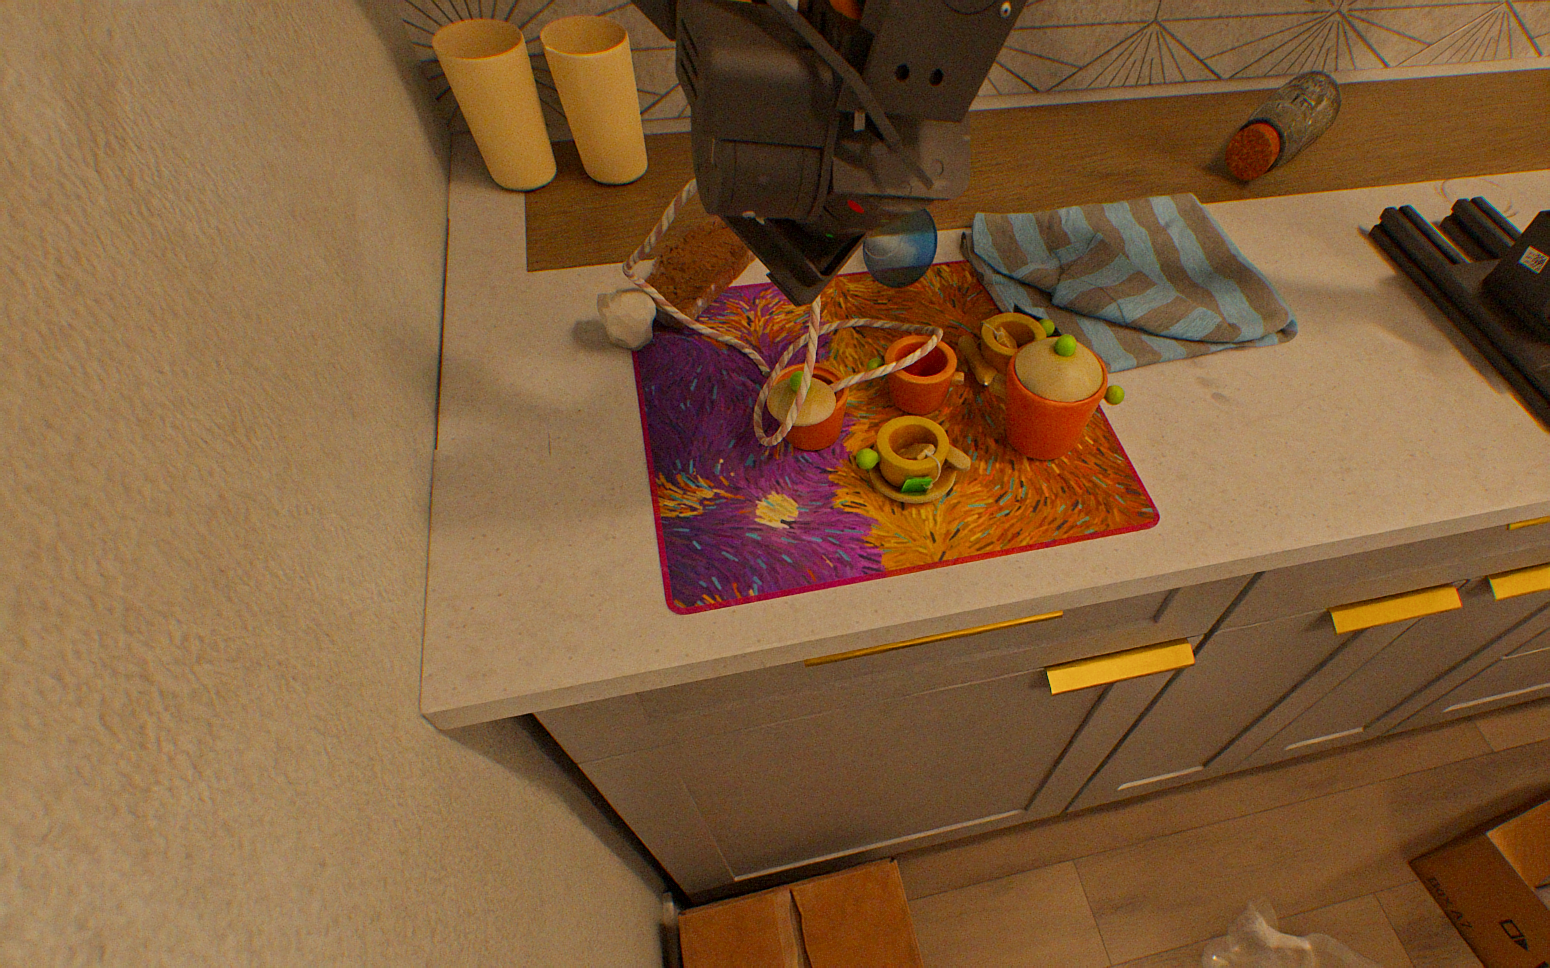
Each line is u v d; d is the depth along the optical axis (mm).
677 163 798
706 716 645
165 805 272
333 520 423
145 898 257
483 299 677
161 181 334
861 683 665
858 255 738
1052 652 709
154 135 335
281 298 413
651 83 811
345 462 449
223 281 365
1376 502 611
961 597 544
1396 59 991
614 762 678
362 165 557
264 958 306
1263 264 765
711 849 969
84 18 307
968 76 309
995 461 609
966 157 358
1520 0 966
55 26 291
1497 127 931
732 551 551
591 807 852
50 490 250
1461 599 864
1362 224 811
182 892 272
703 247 708
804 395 532
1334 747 1372
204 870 284
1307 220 809
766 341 666
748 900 1050
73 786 238
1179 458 624
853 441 612
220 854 294
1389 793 1461
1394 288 757
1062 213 759
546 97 798
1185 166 848
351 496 448
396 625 473
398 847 425
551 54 669
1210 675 873
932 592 544
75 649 248
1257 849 1392
